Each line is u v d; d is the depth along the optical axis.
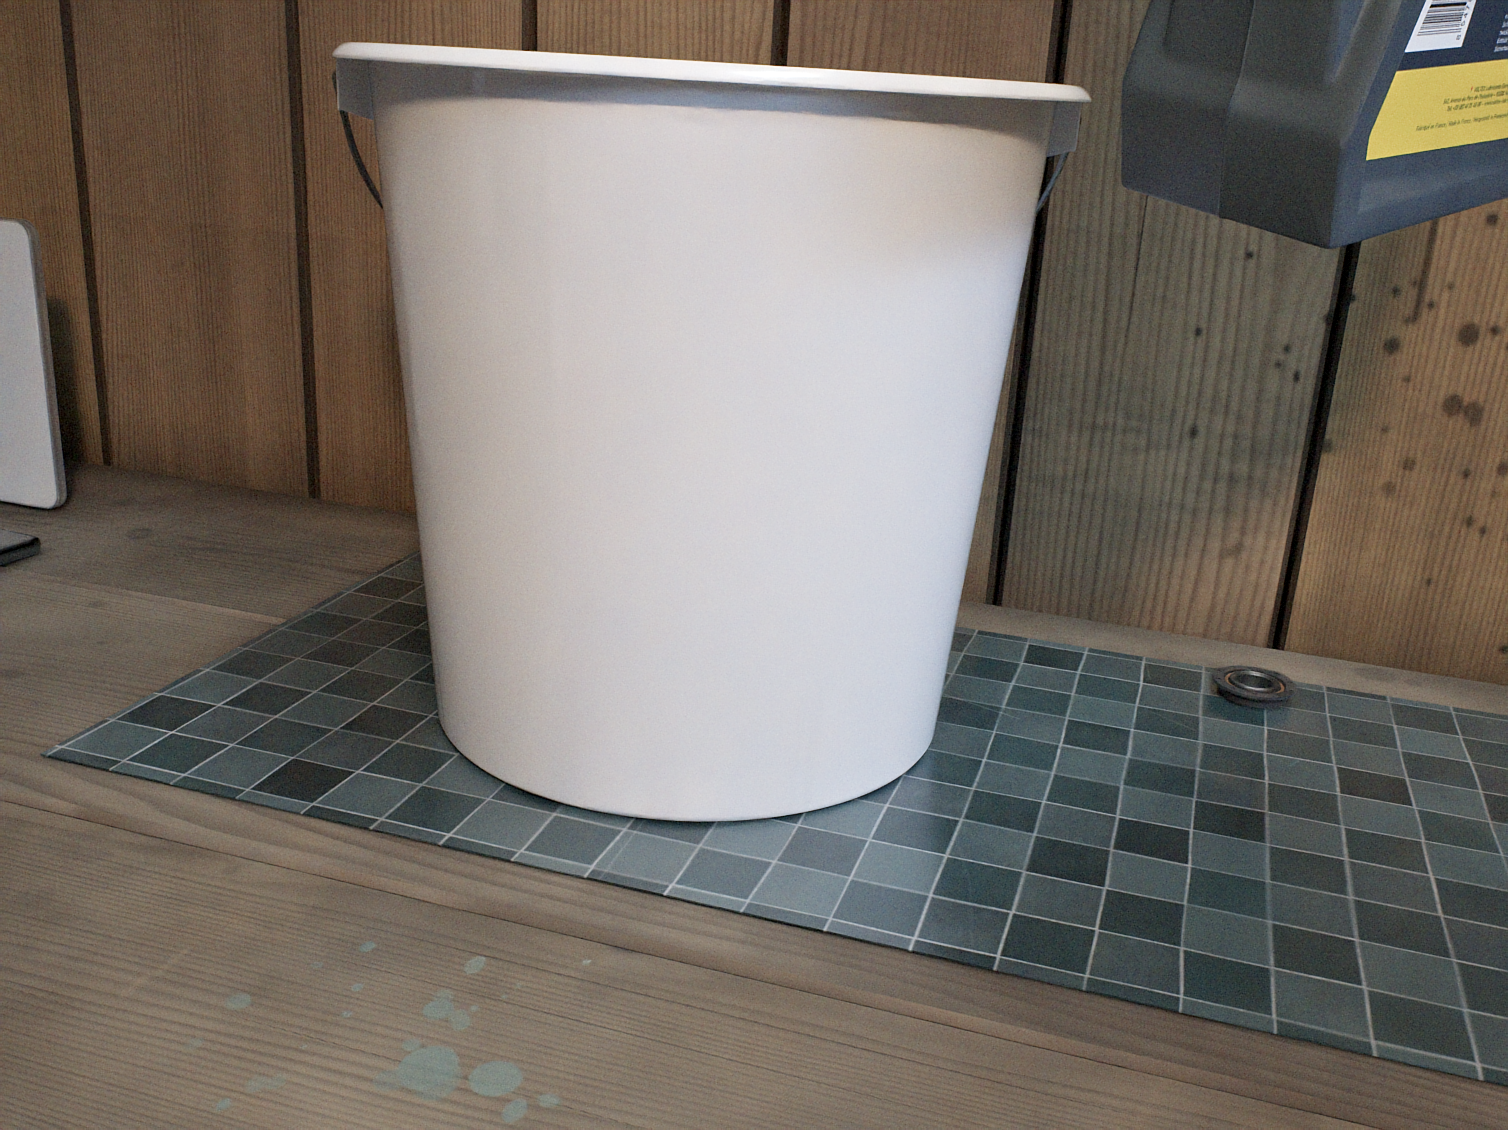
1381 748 0.627
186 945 0.443
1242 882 0.513
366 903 0.471
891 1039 0.419
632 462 0.474
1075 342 0.732
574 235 0.449
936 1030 0.425
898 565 0.518
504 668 0.527
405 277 0.507
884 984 0.445
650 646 0.500
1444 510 0.703
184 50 0.835
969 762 0.591
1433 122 0.382
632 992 0.434
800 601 0.501
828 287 0.457
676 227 0.442
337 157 0.826
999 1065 0.411
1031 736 0.619
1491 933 0.490
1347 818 0.564
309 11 0.804
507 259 0.462
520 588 0.509
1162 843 0.536
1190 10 0.360
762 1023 0.423
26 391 0.812
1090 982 0.450
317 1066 0.394
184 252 0.876
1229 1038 0.429
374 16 0.793
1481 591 0.709
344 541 0.816
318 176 0.833
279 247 0.855
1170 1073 0.415
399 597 0.734
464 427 0.500
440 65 0.452
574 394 0.470
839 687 0.524
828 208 0.446
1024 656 0.706
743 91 0.426
